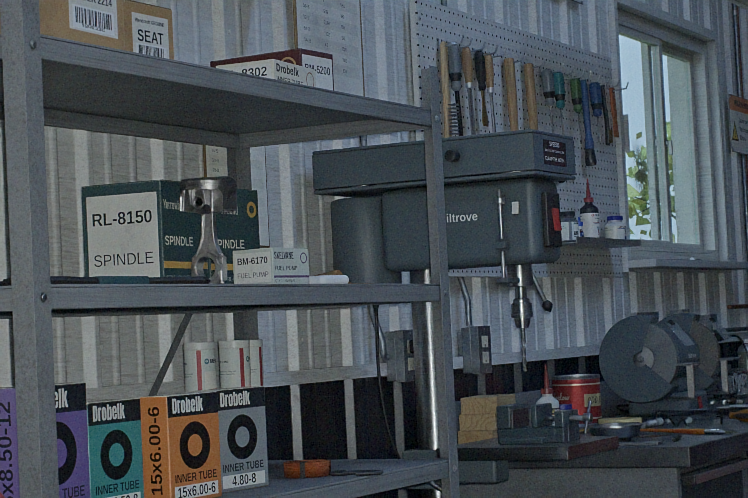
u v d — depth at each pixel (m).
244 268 2.894
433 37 4.325
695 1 6.307
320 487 2.860
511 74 4.651
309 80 3.125
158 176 3.318
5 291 2.279
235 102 3.045
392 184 3.677
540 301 4.904
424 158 3.644
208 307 3.390
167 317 3.307
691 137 6.375
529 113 4.762
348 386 3.905
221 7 3.536
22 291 2.262
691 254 6.122
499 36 4.675
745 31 6.786
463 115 4.448
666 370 4.912
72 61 2.360
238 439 2.840
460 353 4.420
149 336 3.278
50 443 2.264
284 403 3.681
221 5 3.537
